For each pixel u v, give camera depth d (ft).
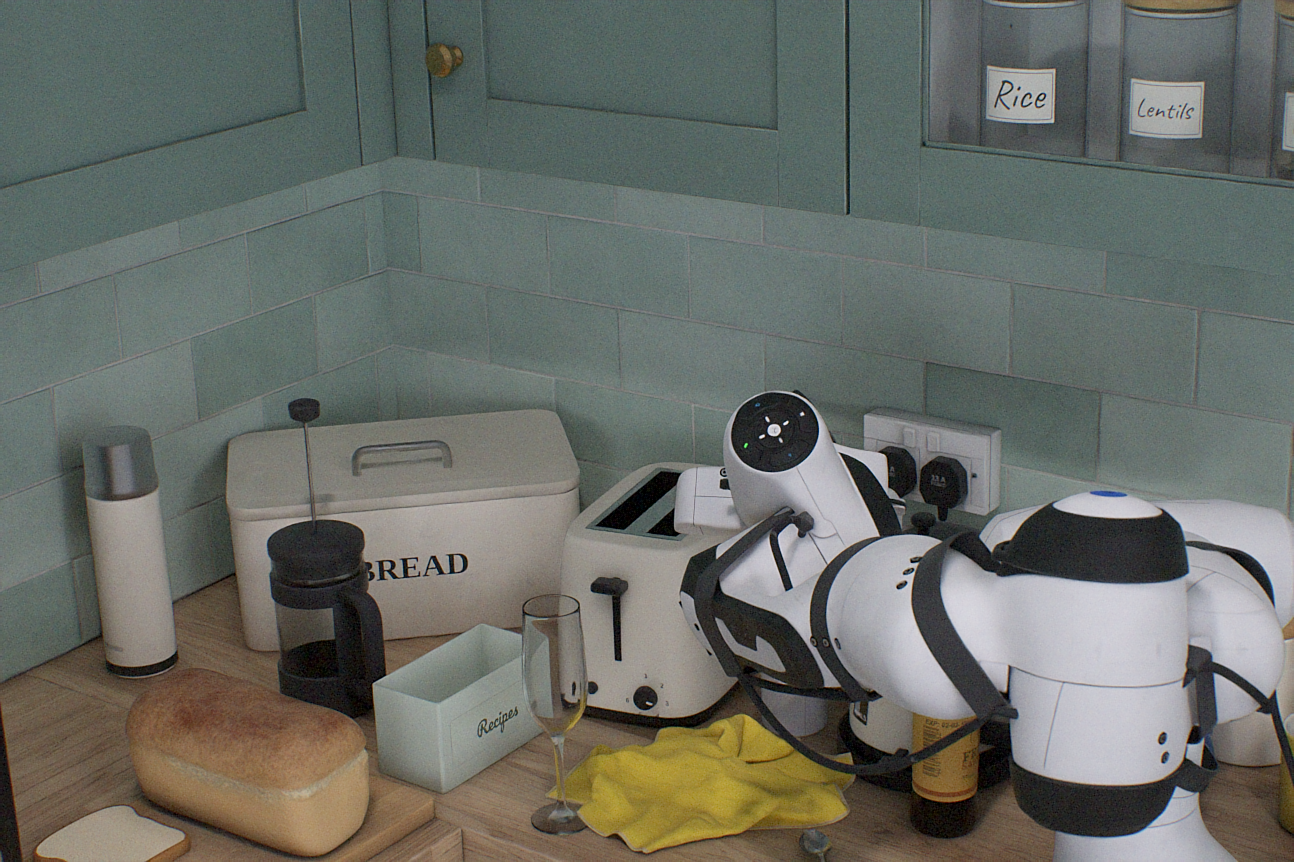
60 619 7.954
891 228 7.622
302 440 8.418
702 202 8.058
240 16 6.763
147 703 6.610
